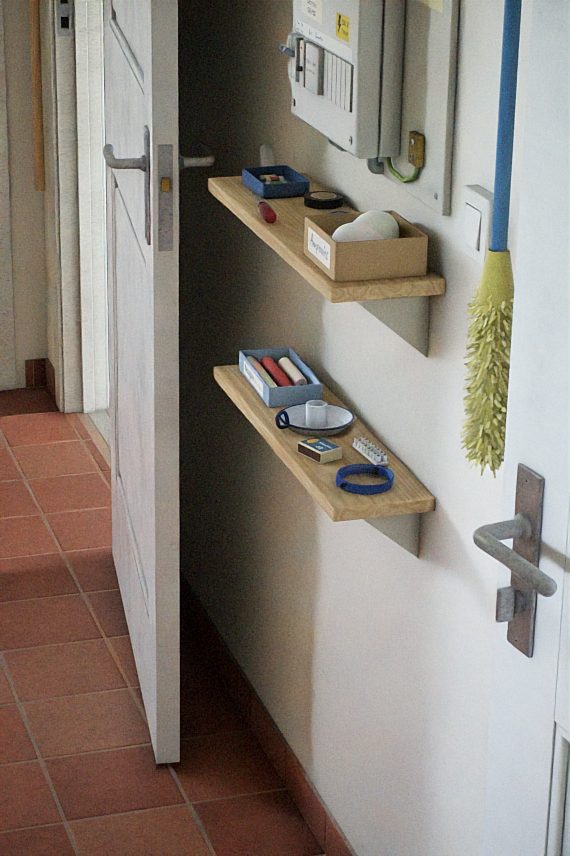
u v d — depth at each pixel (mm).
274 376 2948
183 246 3716
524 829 1926
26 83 4887
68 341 4927
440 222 2488
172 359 3164
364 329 2796
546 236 1742
